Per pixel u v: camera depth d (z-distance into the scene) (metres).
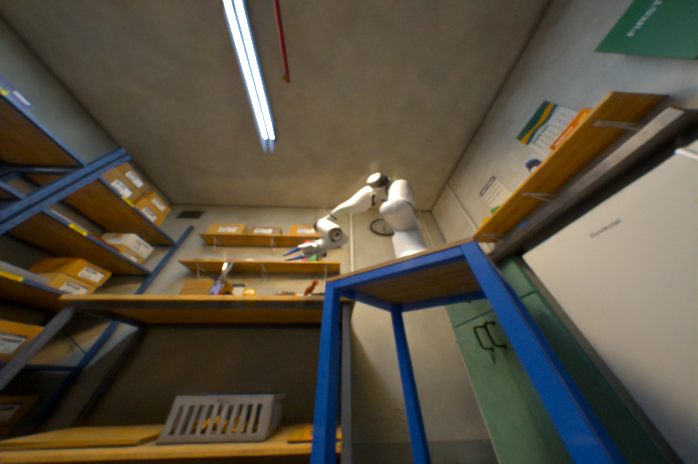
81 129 1.671
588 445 0.235
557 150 0.961
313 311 1.327
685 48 0.649
